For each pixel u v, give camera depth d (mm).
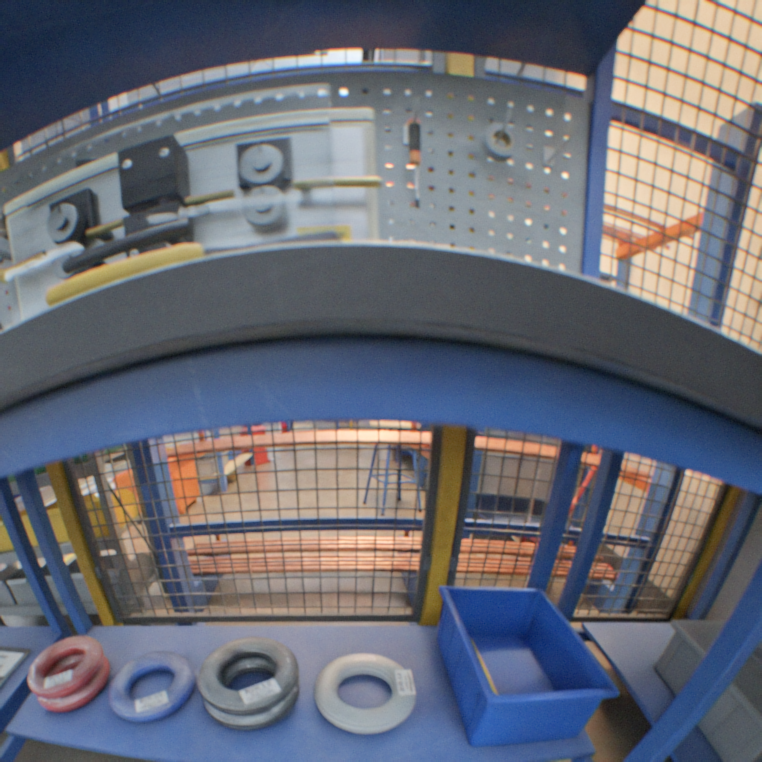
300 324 126
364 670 763
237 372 164
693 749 505
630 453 165
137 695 752
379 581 1448
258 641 753
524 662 778
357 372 162
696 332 89
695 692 313
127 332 123
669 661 658
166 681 788
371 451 4205
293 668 687
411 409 172
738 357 88
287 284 112
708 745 501
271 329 132
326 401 173
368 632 908
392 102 232
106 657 865
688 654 594
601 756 709
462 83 195
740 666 259
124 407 174
